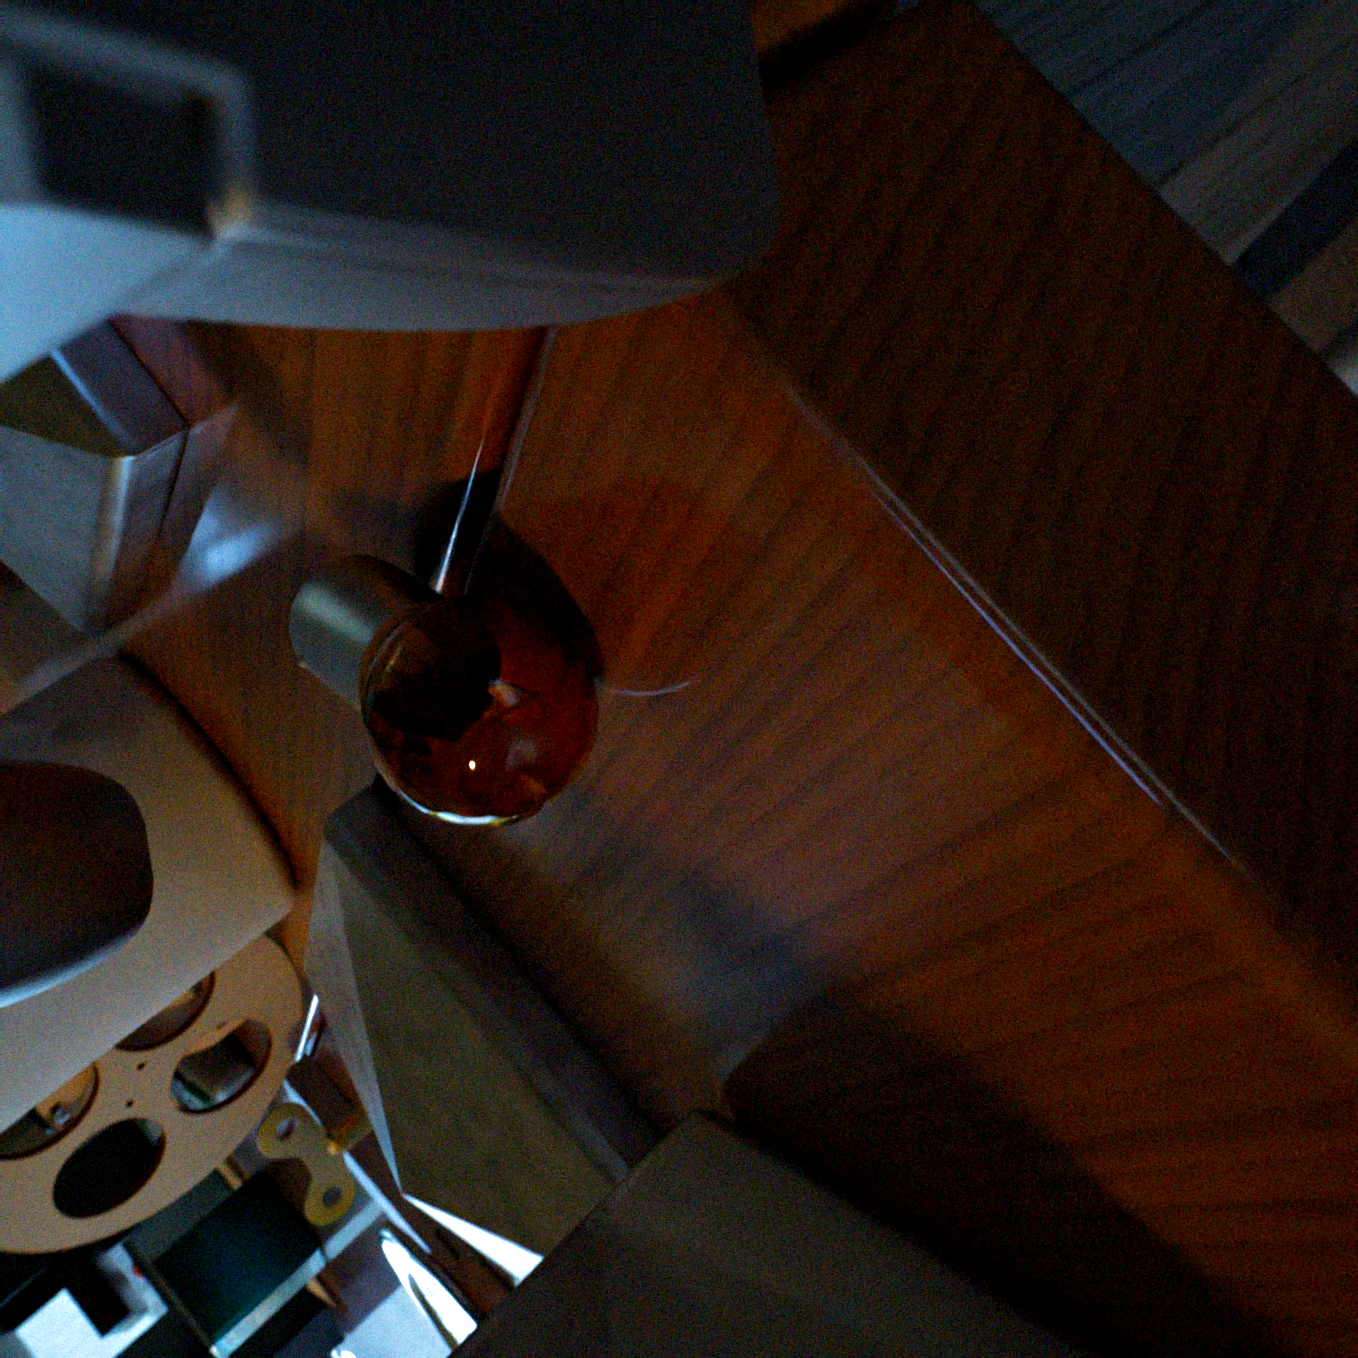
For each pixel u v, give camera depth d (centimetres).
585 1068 22.7
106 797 13.4
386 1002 24.1
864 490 10.1
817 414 10.2
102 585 25.3
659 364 10.7
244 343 16.6
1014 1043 12.7
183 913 30.6
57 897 12.7
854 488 10.1
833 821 12.8
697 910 16.3
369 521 17.0
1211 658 10.3
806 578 10.9
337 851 23.2
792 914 14.5
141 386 19.7
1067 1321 15.3
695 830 15.1
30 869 12.6
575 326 11.3
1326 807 10.1
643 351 10.8
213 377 18.0
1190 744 10.0
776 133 11.0
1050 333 11.0
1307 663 10.5
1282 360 11.5
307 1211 41.2
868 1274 16.4
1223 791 9.9
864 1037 15.0
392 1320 92.6
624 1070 22.2
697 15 5.9
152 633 29.1
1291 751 10.2
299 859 31.6
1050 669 9.9
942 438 10.4
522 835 19.4
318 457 17.0
